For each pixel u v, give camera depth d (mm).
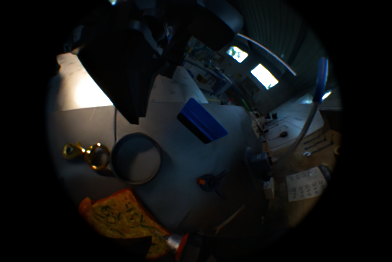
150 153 102
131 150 87
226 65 4473
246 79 3666
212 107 301
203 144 172
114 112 95
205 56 5673
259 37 1634
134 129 105
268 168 170
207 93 2664
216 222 72
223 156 186
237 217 89
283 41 845
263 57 2612
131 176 68
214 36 50
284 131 675
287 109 1336
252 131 516
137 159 86
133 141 95
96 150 54
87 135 52
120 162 69
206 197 101
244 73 3705
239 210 101
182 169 115
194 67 3953
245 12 940
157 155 106
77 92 57
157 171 78
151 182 79
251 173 199
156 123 135
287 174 226
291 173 206
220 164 165
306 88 1068
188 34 125
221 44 56
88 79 81
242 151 260
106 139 70
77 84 58
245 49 3211
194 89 335
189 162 129
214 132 140
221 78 1898
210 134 148
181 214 66
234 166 188
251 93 3624
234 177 164
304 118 456
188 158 133
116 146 66
